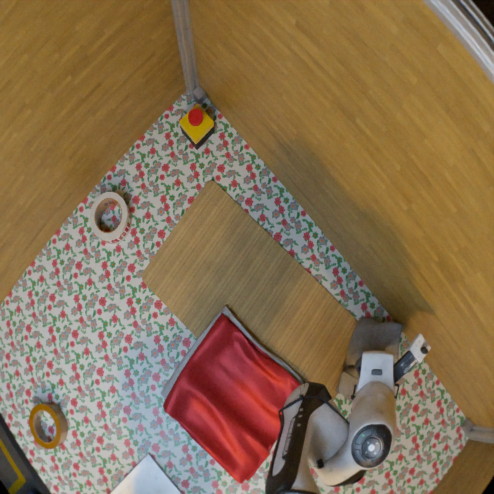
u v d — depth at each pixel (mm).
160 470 928
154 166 1091
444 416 971
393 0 396
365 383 726
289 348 1002
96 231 1003
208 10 774
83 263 1037
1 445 1582
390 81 496
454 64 381
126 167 1090
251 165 1095
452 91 410
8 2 454
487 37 292
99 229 1004
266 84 793
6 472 1549
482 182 454
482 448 842
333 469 641
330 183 844
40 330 999
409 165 576
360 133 635
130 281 1031
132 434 956
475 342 702
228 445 938
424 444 957
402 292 872
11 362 978
